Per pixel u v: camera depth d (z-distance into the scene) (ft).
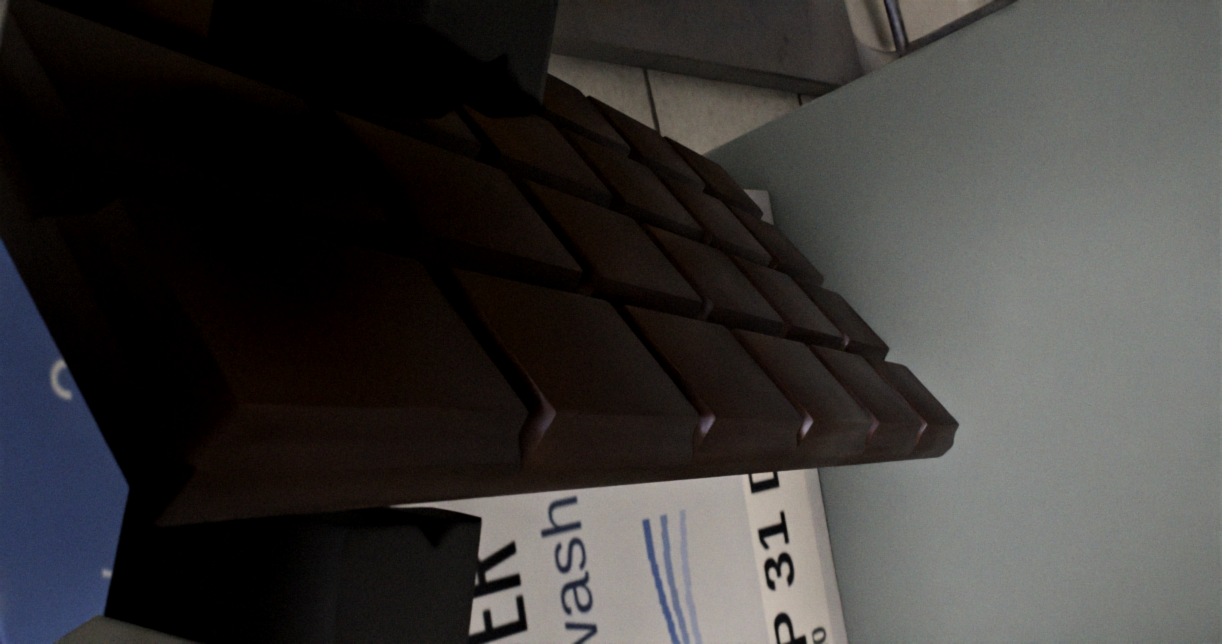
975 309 1.082
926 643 1.135
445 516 0.245
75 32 0.210
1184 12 0.935
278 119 0.249
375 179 0.270
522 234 0.312
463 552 0.238
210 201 0.209
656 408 0.284
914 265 1.128
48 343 0.699
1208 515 0.937
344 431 0.184
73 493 0.693
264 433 0.169
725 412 0.323
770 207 1.251
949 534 1.112
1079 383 1.012
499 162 0.362
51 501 0.684
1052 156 1.021
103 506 0.704
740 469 0.354
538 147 0.399
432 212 0.274
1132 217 0.972
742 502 1.125
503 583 0.905
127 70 0.214
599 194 0.419
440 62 0.235
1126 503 0.986
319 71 0.265
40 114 0.191
